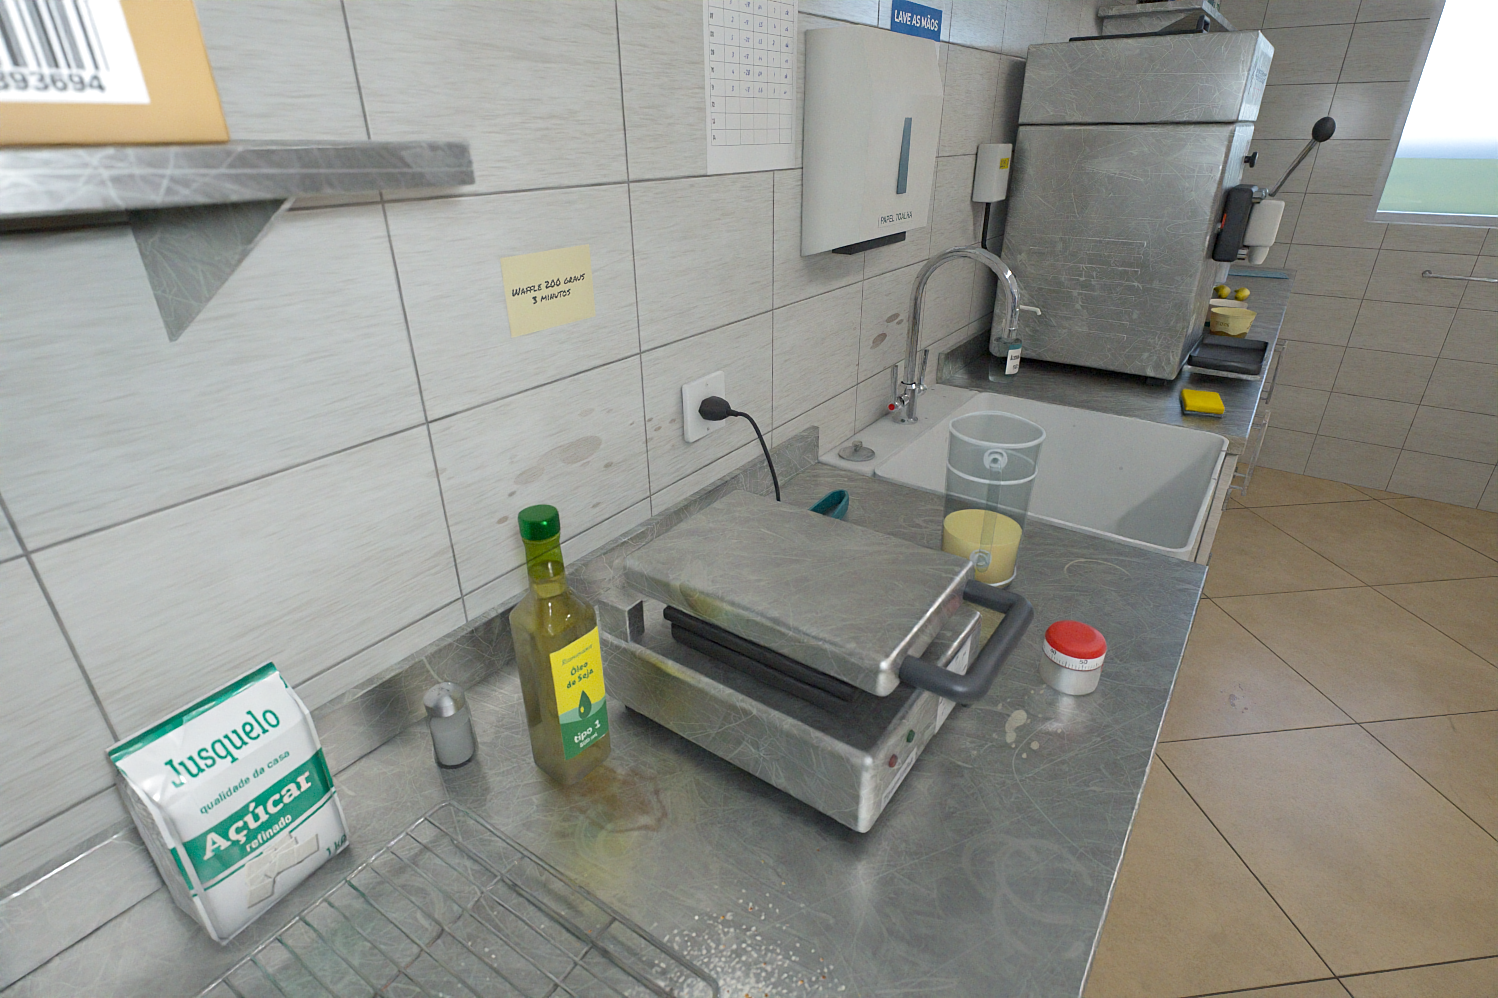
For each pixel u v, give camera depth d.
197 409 0.564
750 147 1.023
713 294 1.036
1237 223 1.677
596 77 0.788
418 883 0.612
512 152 0.728
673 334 0.988
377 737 0.744
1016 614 0.663
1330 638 2.352
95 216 0.490
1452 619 2.438
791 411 1.288
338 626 0.700
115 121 0.294
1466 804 1.776
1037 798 0.686
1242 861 1.644
